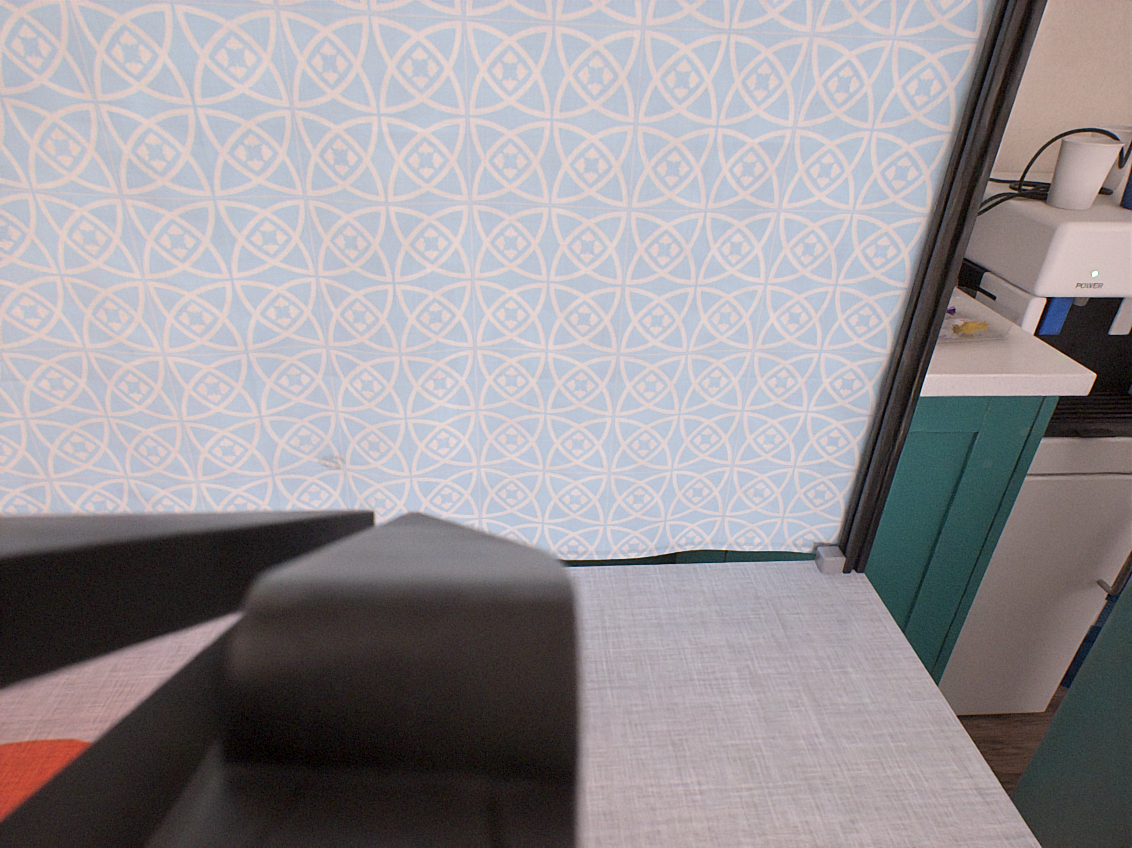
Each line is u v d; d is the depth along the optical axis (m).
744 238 0.524
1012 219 1.110
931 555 1.077
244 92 0.451
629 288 0.528
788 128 0.489
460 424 0.582
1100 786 0.817
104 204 0.466
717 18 0.447
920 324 0.531
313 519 0.094
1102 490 1.259
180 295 0.497
